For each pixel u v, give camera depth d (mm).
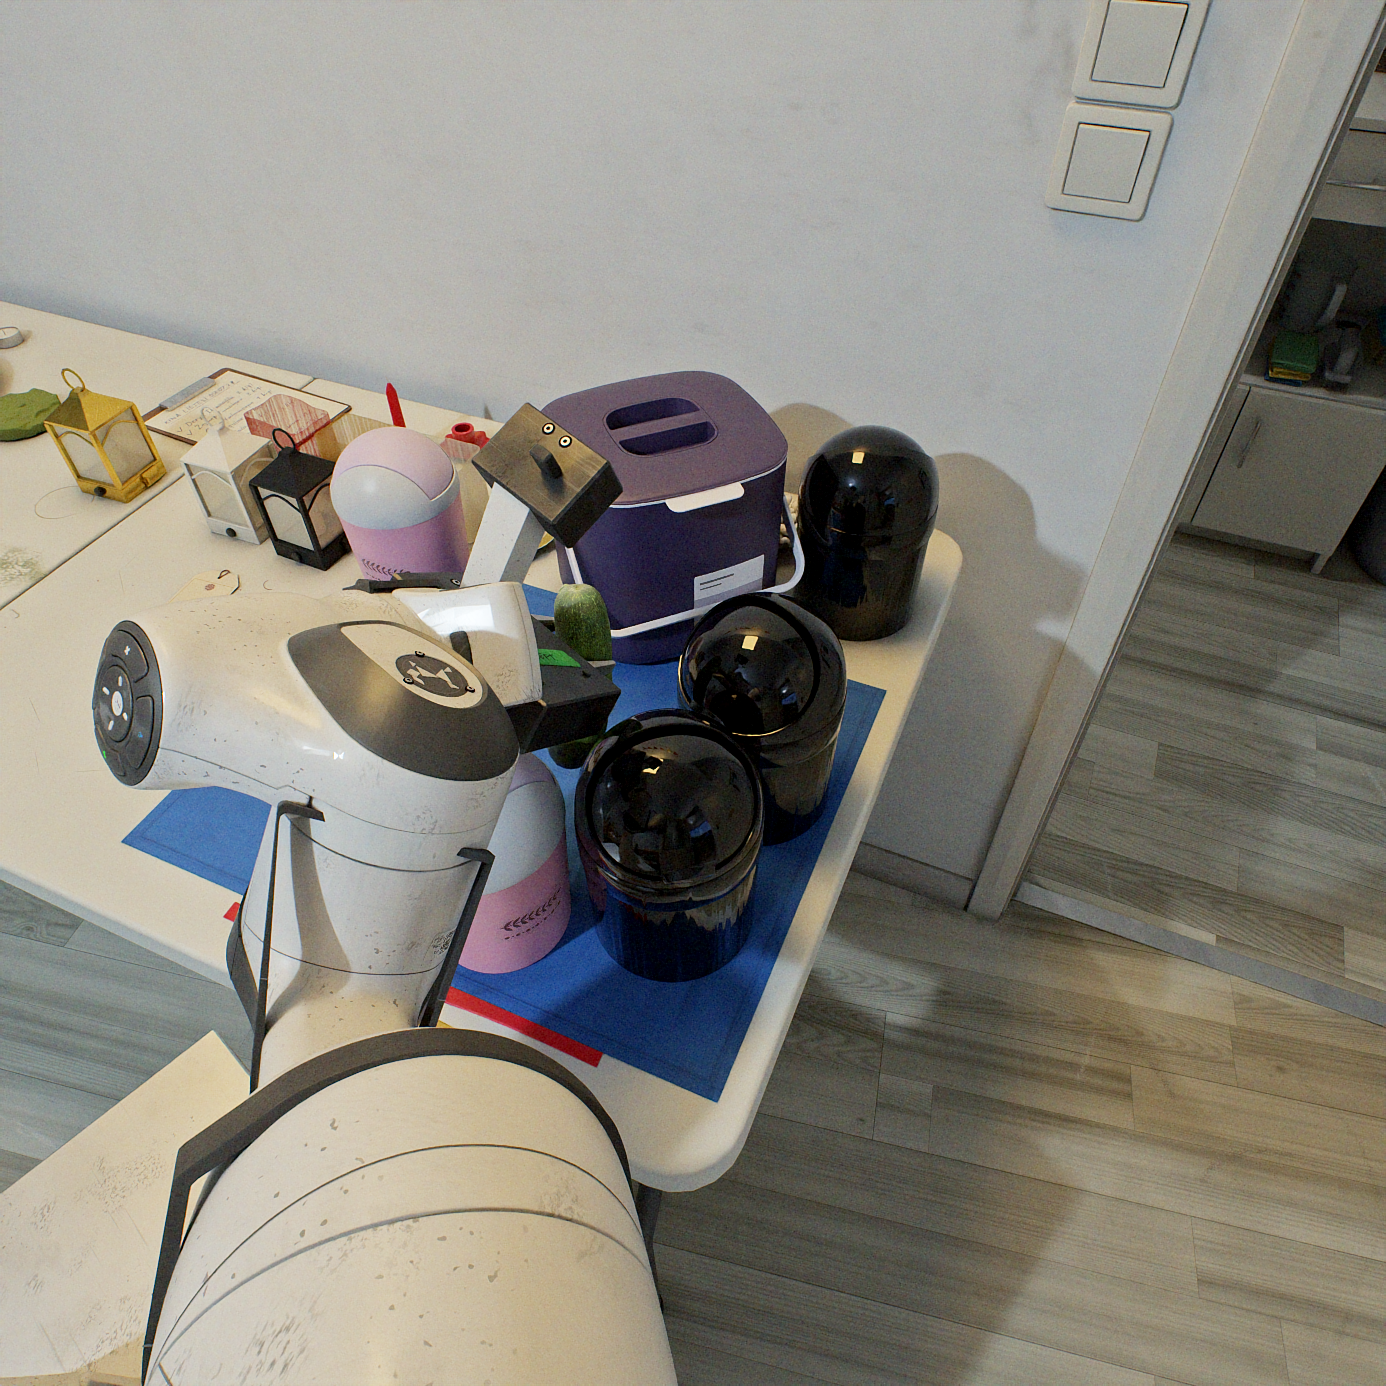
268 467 998
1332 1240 1263
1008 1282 1234
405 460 889
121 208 1315
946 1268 1245
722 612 729
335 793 391
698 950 692
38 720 907
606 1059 684
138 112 1195
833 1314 1212
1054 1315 1209
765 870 788
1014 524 1090
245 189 1209
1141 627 2056
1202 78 758
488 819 426
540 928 703
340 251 1214
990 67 809
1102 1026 1462
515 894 650
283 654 419
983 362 980
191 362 1366
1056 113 812
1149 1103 1384
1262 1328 1198
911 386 1028
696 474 807
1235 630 2048
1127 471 996
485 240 1119
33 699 926
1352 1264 1244
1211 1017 1470
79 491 1156
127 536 1096
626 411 881
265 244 1256
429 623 505
